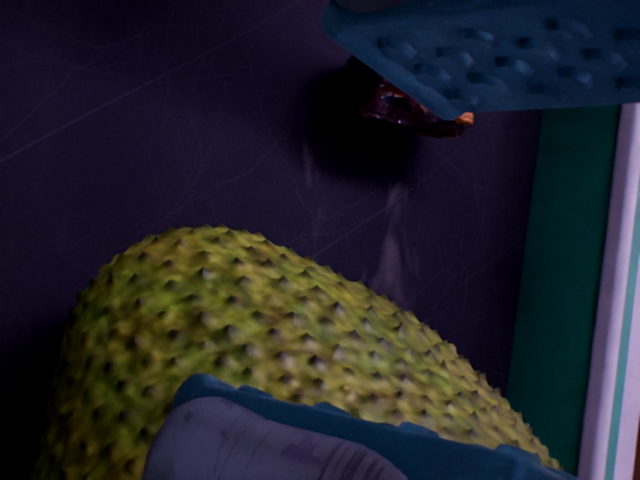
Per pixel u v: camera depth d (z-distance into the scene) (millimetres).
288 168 470
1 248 391
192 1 441
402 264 511
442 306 527
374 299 374
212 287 358
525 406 563
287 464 98
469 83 119
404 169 512
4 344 391
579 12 101
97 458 337
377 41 117
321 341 347
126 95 422
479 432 340
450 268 530
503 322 553
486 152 546
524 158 564
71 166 408
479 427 342
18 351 394
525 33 107
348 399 334
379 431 95
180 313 352
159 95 431
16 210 394
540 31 106
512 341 557
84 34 411
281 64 468
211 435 104
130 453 332
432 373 353
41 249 400
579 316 557
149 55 428
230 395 107
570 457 545
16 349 394
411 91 122
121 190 421
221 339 344
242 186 455
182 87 438
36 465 359
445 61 114
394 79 121
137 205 425
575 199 570
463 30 110
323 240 482
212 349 342
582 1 100
